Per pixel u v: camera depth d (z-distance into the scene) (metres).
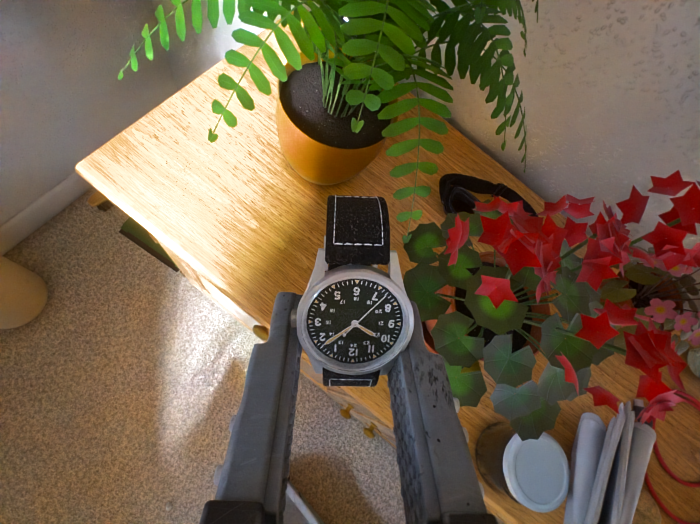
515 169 0.624
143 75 1.043
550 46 0.455
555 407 0.356
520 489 0.385
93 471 0.941
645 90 0.429
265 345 0.108
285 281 0.461
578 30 0.425
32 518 0.886
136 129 0.474
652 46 0.396
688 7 0.358
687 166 0.462
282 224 0.483
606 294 0.470
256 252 0.463
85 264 1.084
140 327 1.068
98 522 0.913
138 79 1.037
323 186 0.515
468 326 0.296
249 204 0.480
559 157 0.558
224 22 0.800
